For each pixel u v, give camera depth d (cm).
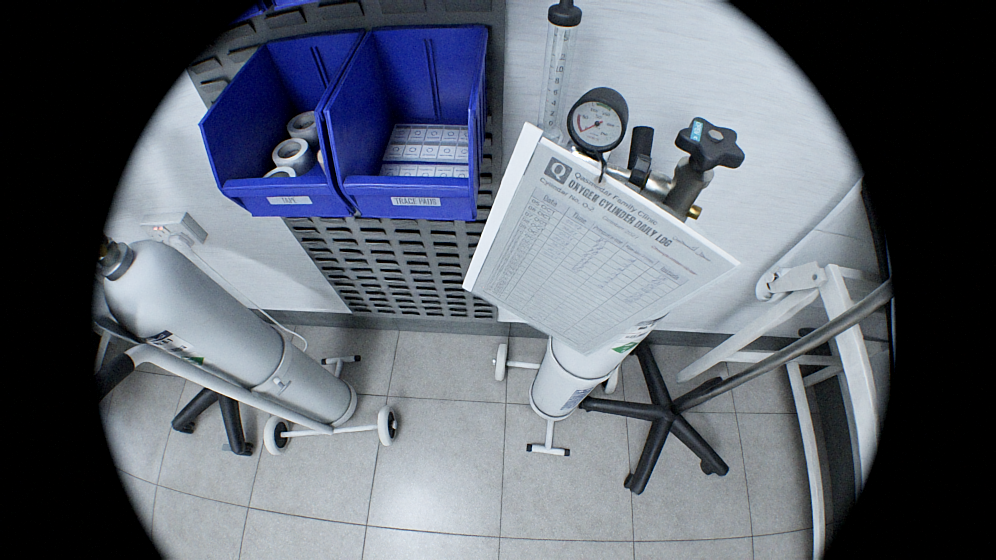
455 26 36.9
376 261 83.9
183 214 70.6
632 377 117.4
